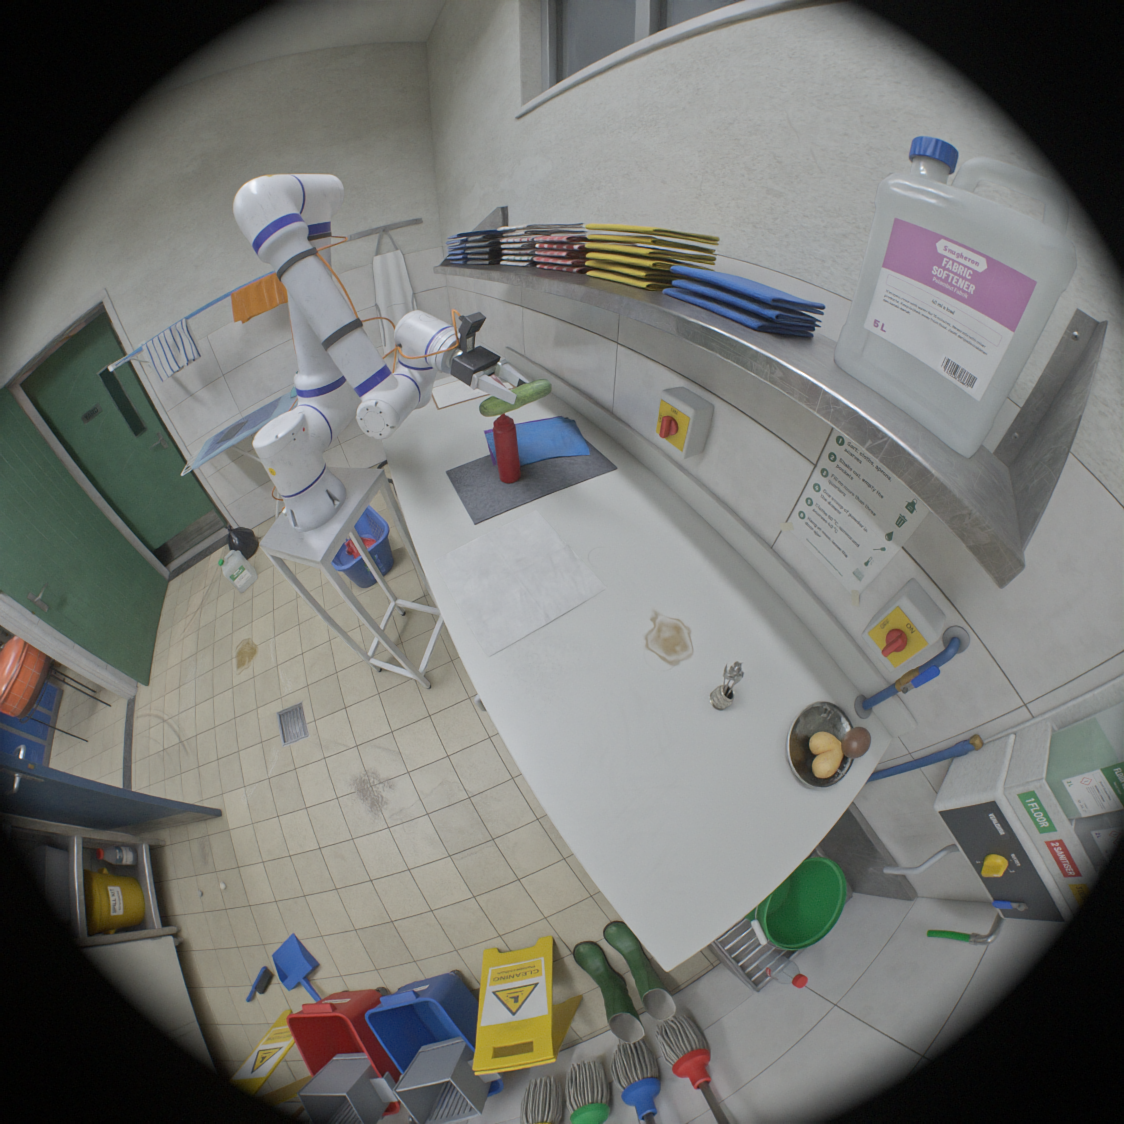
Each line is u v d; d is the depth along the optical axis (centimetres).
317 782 111.7
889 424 19.0
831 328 36.5
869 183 16.8
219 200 59.7
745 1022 30.8
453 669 153.2
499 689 59.0
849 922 45.3
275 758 114.4
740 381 58.6
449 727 136.1
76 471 80.4
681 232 34.2
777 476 61.1
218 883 63.1
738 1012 35.9
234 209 23.1
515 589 71.8
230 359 128.4
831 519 52.6
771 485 63.5
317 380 68.6
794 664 59.7
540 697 58.3
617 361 88.4
